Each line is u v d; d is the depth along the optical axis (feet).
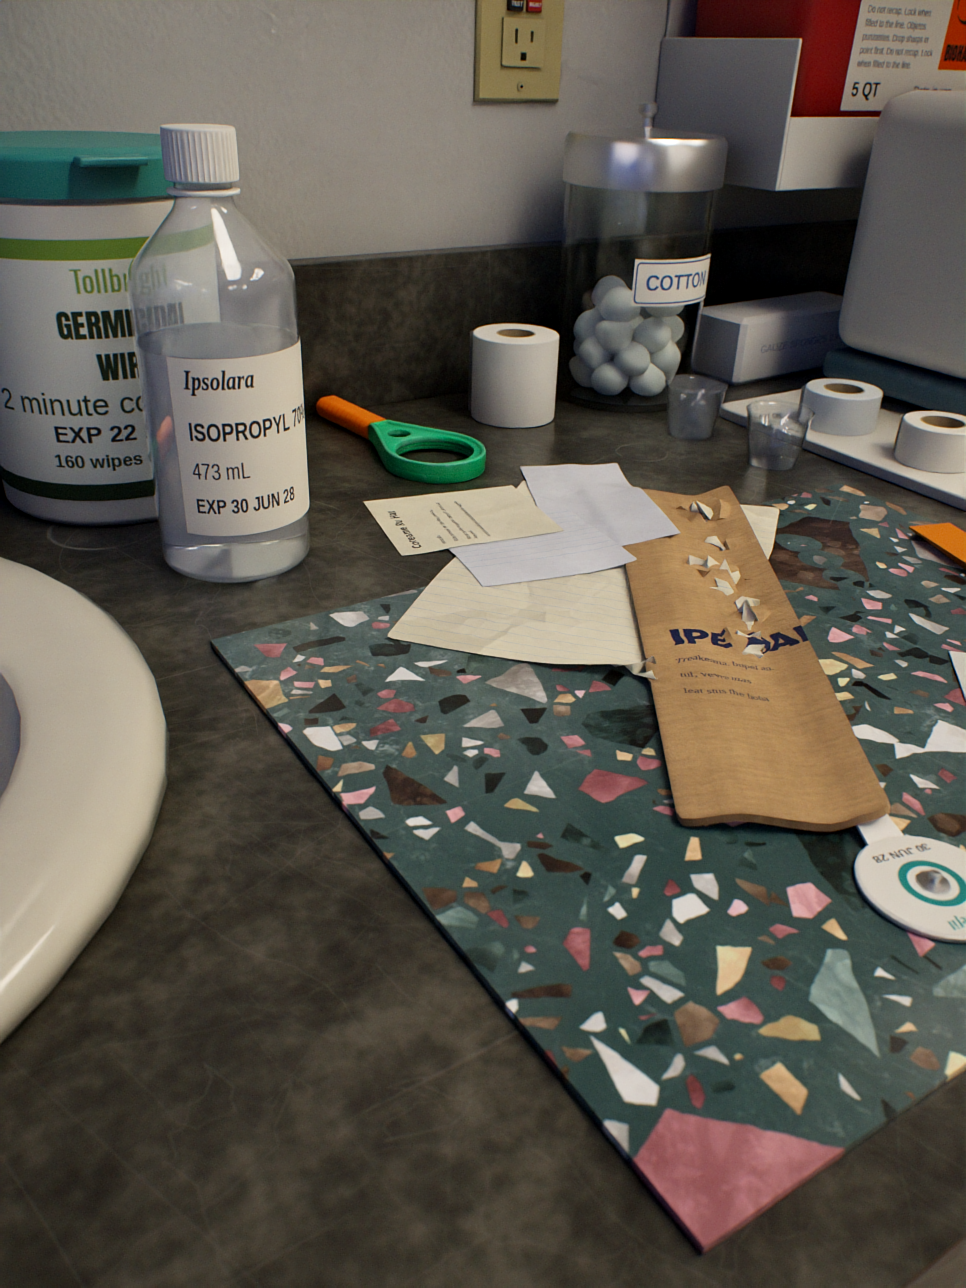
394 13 2.139
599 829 1.100
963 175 2.131
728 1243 0.728
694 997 0.905
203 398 1.443
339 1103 0.816
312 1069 0.843
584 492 1.963
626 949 0.952
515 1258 0.715
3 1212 0.733
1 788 1.363
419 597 1.554
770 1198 0.747
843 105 2.369
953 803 1.156
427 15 2.176
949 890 1.019
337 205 2.248
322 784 1.171
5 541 1.716
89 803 1.036
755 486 2.039
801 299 2.816
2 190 1.499
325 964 0.940
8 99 1.847
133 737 1.138
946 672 1.408
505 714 1.287
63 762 1.093
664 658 1.388
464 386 2.545
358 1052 0.858
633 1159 0.770
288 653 1.403
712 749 1.195
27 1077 0.829
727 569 1.610
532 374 2.262
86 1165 0.765
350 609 1.519
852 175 2.425
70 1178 0.756
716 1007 0.897
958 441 2.023
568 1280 0.703
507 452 2.173
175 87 1.981
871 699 1.342
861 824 1.094
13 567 1.497
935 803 1.155
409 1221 0.735
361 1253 0.715
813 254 2.989
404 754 1.208
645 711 1.302
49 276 1.559
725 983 0.920
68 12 1.839
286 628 1.463
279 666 1.372
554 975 0.923
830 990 0.917
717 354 2.675
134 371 1.661
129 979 0.919
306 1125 0.799
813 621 1.526
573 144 2.243
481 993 0.916
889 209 2.290
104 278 1.578
